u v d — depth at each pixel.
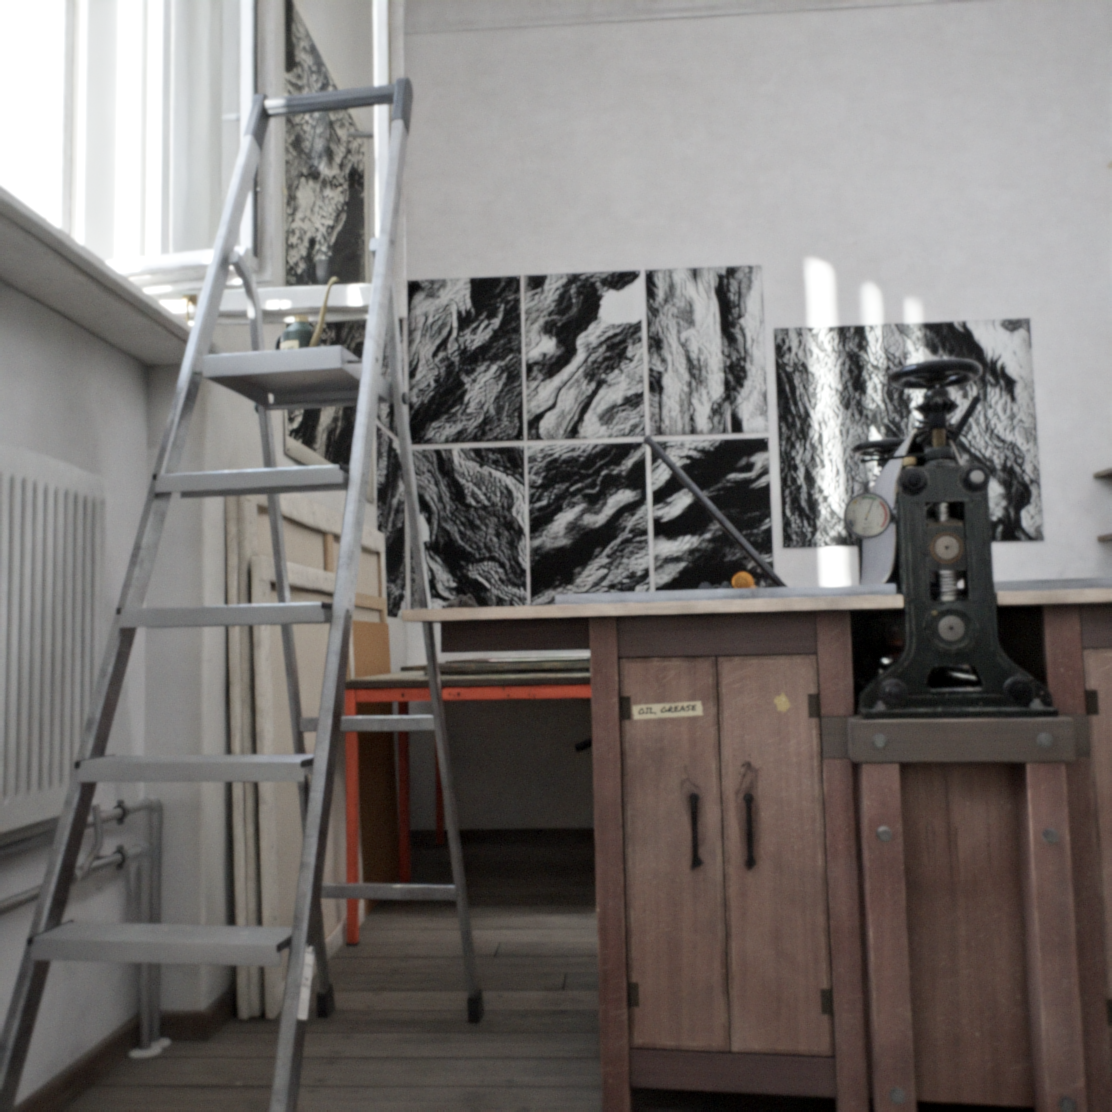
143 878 2.263
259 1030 2.360
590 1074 2.077
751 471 4.620
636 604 1.859
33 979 1.460
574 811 4.546
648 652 1.899
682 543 4.611
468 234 4.792
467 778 4.586
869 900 1.724
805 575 4.569
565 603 1.950
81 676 1.921
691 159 4.757
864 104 4.729
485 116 4.834
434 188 4.820
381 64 2.388
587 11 4.817
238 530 2.547
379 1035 2.312
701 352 4.676
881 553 2.065
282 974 2.561
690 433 4.647
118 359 2.312
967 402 4.585
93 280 1.921
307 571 2.913
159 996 2.293
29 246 1.730
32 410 1.965
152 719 2.387
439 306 4.770
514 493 4.677
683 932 1.853
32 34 2.455
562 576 4.629
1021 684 1.716
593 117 4.802
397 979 2.702
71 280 1.890
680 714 1.884
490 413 4.710
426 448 4.721
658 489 4.639
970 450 4.567
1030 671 2.057
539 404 4.702
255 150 2.180
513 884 3.752
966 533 1.769
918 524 1.787
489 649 2.015
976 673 1.769
